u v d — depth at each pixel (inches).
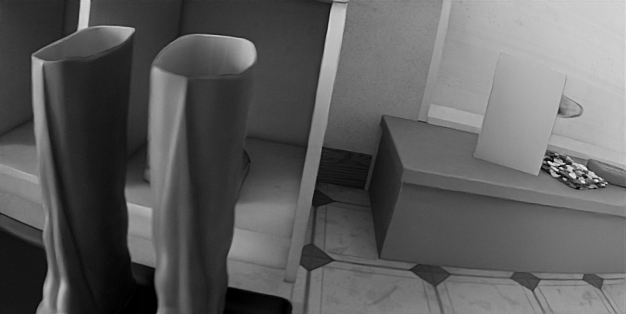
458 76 37.89
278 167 32.07
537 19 34.73
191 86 11.02
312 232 30.21
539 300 24.33
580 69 35.95
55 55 13.34
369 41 33.84
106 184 14.49
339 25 18.56
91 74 12.11
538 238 26.67
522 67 25.38
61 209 12.97
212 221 13.18
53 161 12.21
